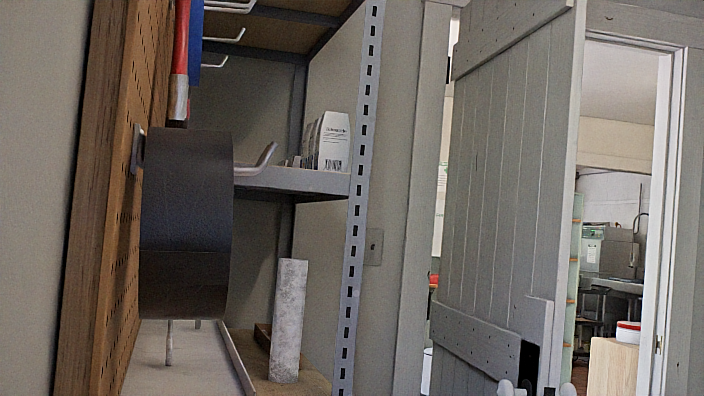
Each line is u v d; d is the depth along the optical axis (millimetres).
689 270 2533
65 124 324
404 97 2322
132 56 355
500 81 1913
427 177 2312
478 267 1948
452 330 2062
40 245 292
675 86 2592
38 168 272
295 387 1438
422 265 2301
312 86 2252
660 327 2546
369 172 1376
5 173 220
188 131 426
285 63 2234
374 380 2275
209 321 975
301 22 1802
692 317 2555
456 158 2248
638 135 6541
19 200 244
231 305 2177
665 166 2594
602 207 10783
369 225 2284
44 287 311
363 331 2271
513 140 1780
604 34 2498
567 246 1471
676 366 2512
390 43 2316
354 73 2285
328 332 2244
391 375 2288
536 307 1507
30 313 284
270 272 2207
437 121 2325
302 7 1748
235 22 1931
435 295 6044
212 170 400
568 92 1494
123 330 517
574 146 1480
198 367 669
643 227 9784
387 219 2298
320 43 2020
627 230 9718
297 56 2219
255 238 2199
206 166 400
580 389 6651
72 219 355
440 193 6077
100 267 348
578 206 6024
